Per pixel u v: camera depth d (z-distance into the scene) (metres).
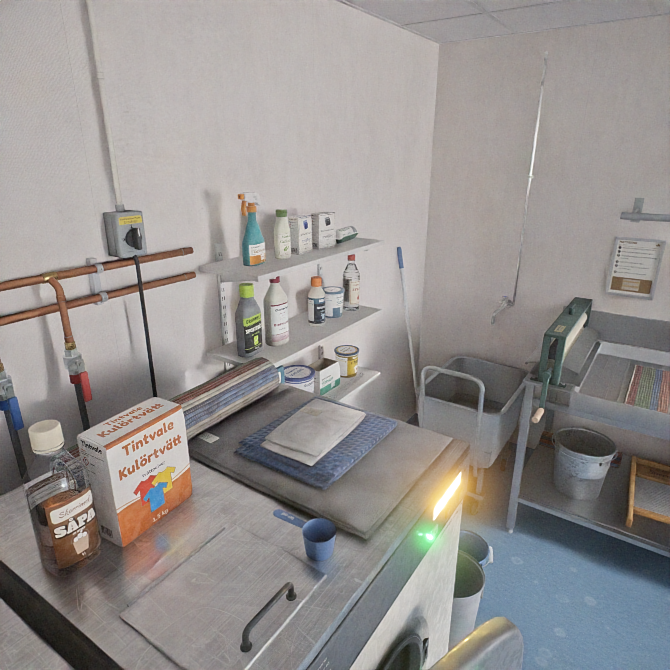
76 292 1.354
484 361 3.041
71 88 1.246
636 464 2.716
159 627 0.731
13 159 1.171
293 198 2.026
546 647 1.986
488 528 2.601
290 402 1.365
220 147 1.666
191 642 0.709
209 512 0.972
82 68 1.259
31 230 1.231
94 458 0.842
